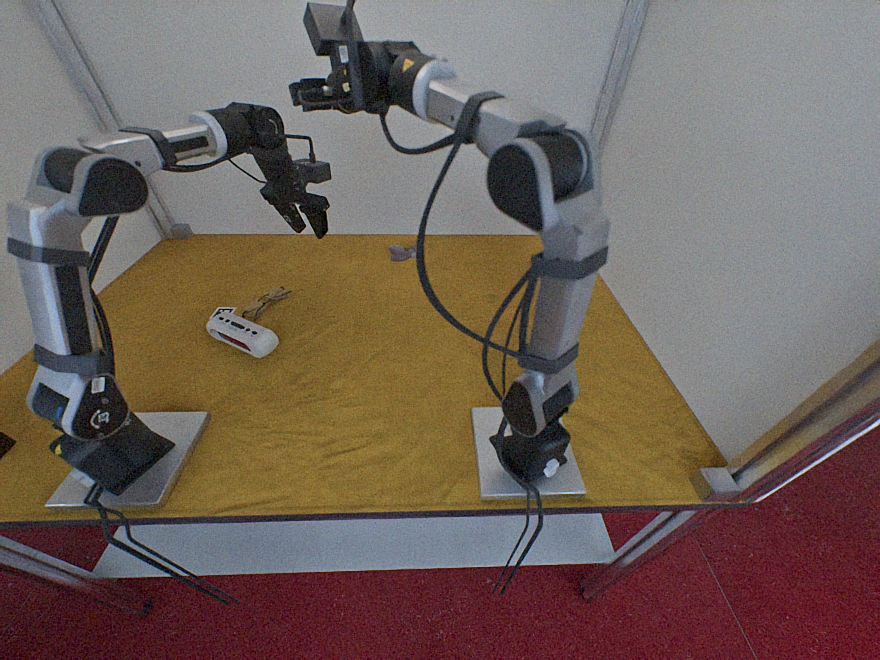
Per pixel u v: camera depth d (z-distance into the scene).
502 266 0.995
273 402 0.632
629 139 0.823
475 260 1.017
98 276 0.868
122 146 0.395
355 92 0.410
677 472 0.547
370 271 0.963
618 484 0.531
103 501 0.482
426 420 0.610
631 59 0.811
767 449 0.457
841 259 0.404
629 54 0.804
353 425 0.600
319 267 0.974
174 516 0.486
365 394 0.649
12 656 0.890
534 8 0.775
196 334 0.762
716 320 0.579
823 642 0.938
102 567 0.841
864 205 0.382
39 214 0.352
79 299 0.400
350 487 0.521
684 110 0.647
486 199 1.062
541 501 0.510
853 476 1.288
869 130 0.377
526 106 0.325
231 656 0.897
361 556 0.868
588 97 0.892
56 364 0.401
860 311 0.386
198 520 0.497
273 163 0.592
